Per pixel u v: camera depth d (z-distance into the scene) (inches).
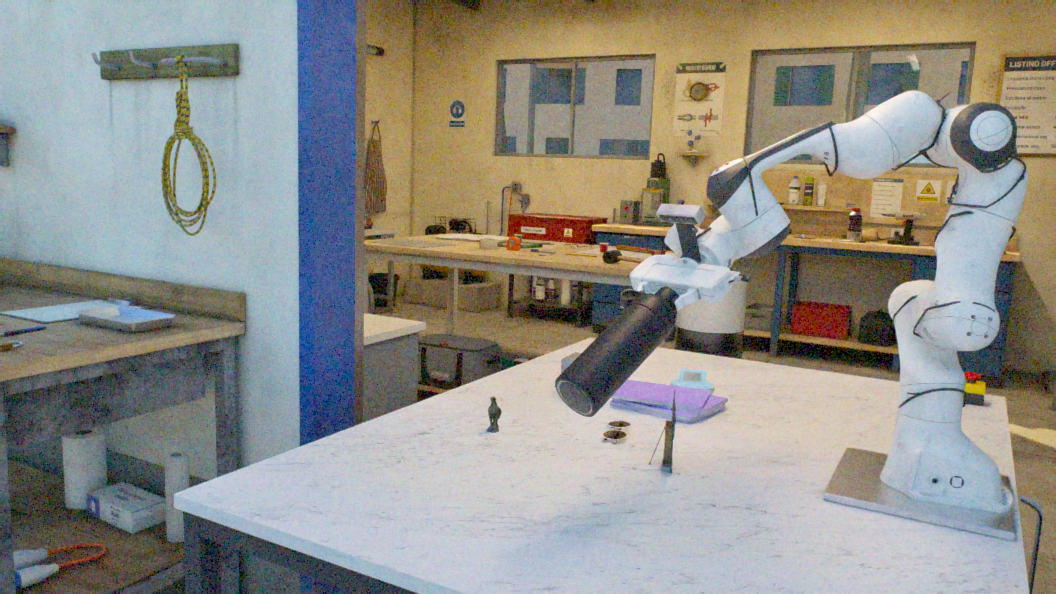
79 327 80.72
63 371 70.72
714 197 58.62
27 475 105.43
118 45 92.15
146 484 98.83
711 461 65.71
